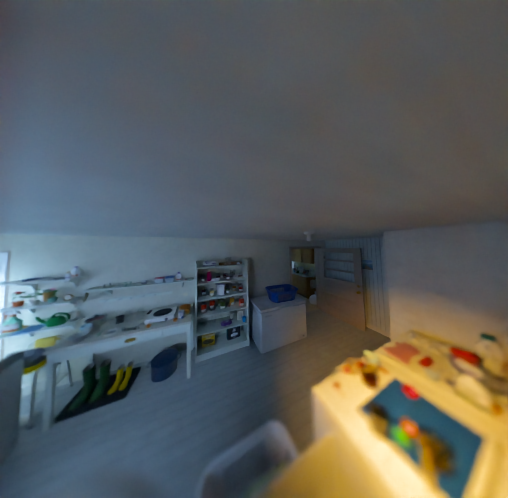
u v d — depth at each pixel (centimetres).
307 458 56.0
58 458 96.4
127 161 26.5
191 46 11.6
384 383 80.2
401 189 41.3
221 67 12.9
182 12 9.9
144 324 150.4
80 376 154.9
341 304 272.8
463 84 14.5
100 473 89.7
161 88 14.6
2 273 137.4
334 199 49.2
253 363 173.7
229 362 175.7
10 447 98.1
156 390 142.0
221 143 22.3
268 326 191.5
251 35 11.0
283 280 277.7
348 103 16.3
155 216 71.2
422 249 127.8
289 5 9.7
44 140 21.2
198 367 168.8
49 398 112.6
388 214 73.3
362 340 213.7
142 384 148.5
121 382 150.6
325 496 57.0
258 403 128.9
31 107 16.3
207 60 12.4
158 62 12.5
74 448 101.1
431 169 30.7
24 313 141.1
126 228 110.1
